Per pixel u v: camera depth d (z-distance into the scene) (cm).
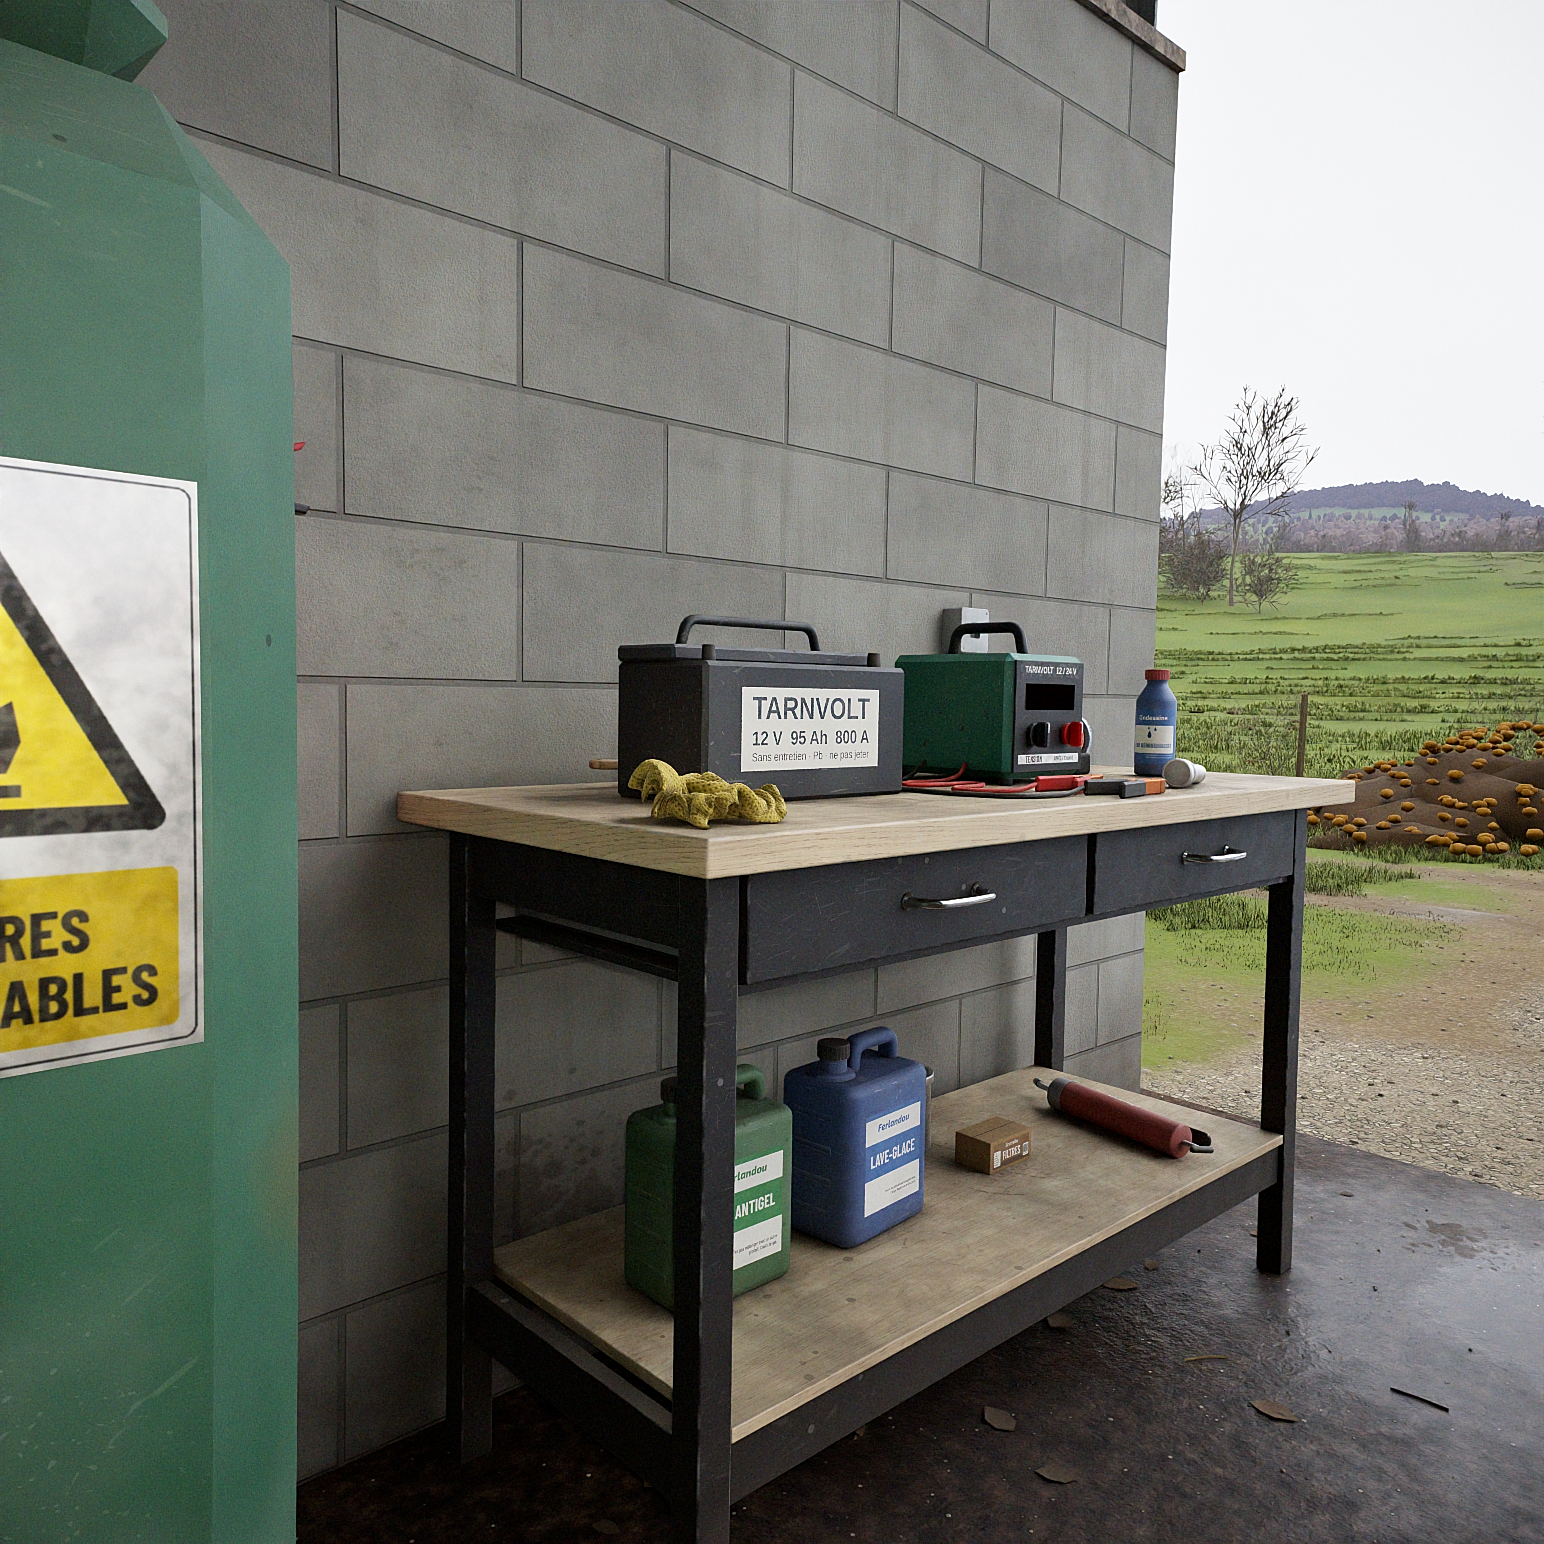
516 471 163.9
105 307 56.6
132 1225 59.6
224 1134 63.0
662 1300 145.0
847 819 127.3
